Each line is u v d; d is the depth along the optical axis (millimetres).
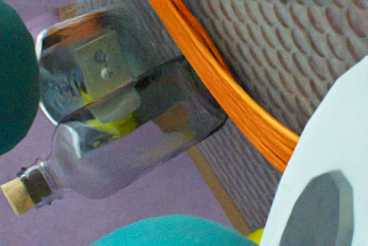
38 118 467
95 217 458
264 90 312
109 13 374
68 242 452
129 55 386
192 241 59
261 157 354
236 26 304
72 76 376
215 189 448
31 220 451
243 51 311
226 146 390
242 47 309
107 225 458
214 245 59
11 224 449
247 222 426
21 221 450
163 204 466
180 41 331
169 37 382
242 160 380
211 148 414
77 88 379
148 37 388
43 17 379
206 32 323
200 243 59
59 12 380
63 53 370
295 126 304
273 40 282
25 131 85
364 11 221
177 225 61
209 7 318
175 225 61
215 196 455
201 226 61
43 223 452
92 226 456
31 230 450
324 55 254
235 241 60
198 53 320
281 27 271
